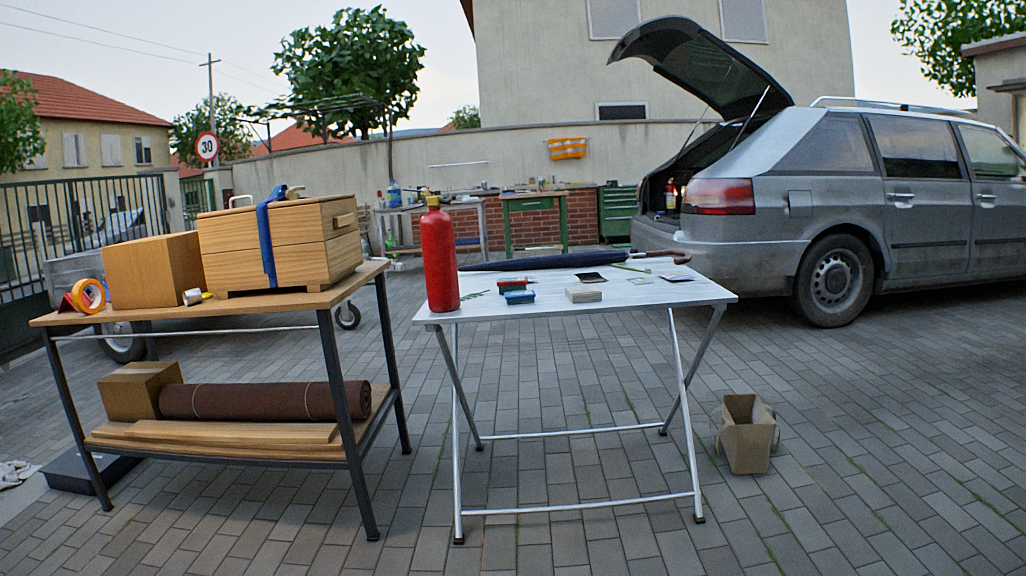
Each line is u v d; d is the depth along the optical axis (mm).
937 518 1098
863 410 1800
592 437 1899
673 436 1841
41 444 1767
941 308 2920
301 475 1698
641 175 7048
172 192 5478
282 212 1214
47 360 3075
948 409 1656
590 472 1663
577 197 6772
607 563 1215
